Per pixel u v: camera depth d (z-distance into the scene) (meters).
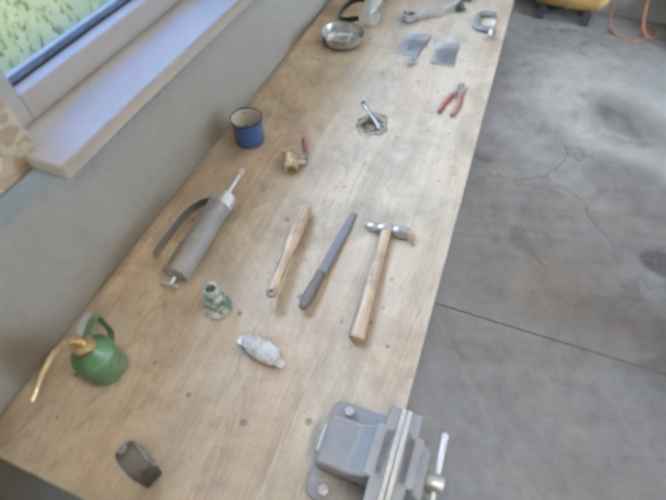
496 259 2.100
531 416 1.667
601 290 1.999
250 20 1.235
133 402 0.811
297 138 1.253
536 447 1.601
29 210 0.738
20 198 0.708
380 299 0.943
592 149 2.571
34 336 0.823
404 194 1.125
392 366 0.854
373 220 1.073
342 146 1.233
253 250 1.019
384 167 1.184
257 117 1.220
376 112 1.325
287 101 1.357
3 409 0.800
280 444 0.769
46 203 0.766
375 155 1.212
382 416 0.785
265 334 0.894
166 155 1.051
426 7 1.724
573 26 3.433
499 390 1.727
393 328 0.902
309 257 1.007
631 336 1.863
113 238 0.956
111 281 0.968
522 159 2.516
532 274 2.050
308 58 1.501
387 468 0.634
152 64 0.853
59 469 0.743
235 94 1.274
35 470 0.741
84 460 0.752
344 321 0.912
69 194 0.809
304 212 1.041
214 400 0.814
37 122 0.747
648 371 1.771
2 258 0.715
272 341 0.885
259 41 1.318
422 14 1.649
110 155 0.879
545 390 1.726
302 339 0.887
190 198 1.115
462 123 1.296
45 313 0.833
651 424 1.648
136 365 0.854
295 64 1.479
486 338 1.858
